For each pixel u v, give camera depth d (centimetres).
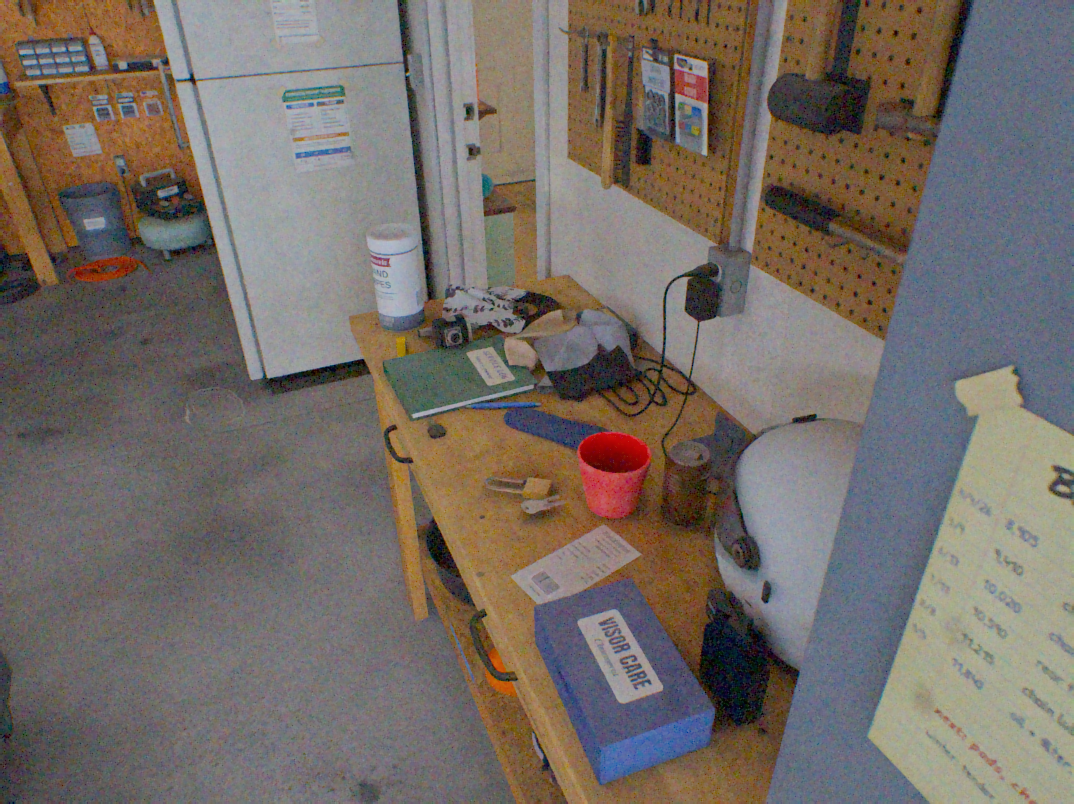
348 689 195.8
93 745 183.9
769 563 83.7
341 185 284.5
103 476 272.6
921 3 81.3
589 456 116.3
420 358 150.8
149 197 429.1
